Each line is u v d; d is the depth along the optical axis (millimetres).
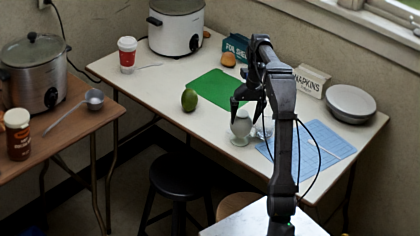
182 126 2219
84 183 2461
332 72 2592
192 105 2267
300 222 1842
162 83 2462
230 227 1796
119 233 2883
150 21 2575
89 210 2996
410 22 2276
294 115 1647
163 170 2517
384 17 2398
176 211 2430
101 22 2877
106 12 2885
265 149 2134
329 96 2390
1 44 2400
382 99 2457
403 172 2481
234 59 2627
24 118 1904
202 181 2479
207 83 2495
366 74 2477
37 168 2803
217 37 2886
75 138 2087
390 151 2499
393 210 2568
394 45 2330
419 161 2411
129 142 3351
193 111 2305
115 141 2706
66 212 2962
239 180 3164
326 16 2513
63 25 2672
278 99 1651
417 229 2505
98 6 2825
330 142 2211
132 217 2989
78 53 2810
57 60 2156
